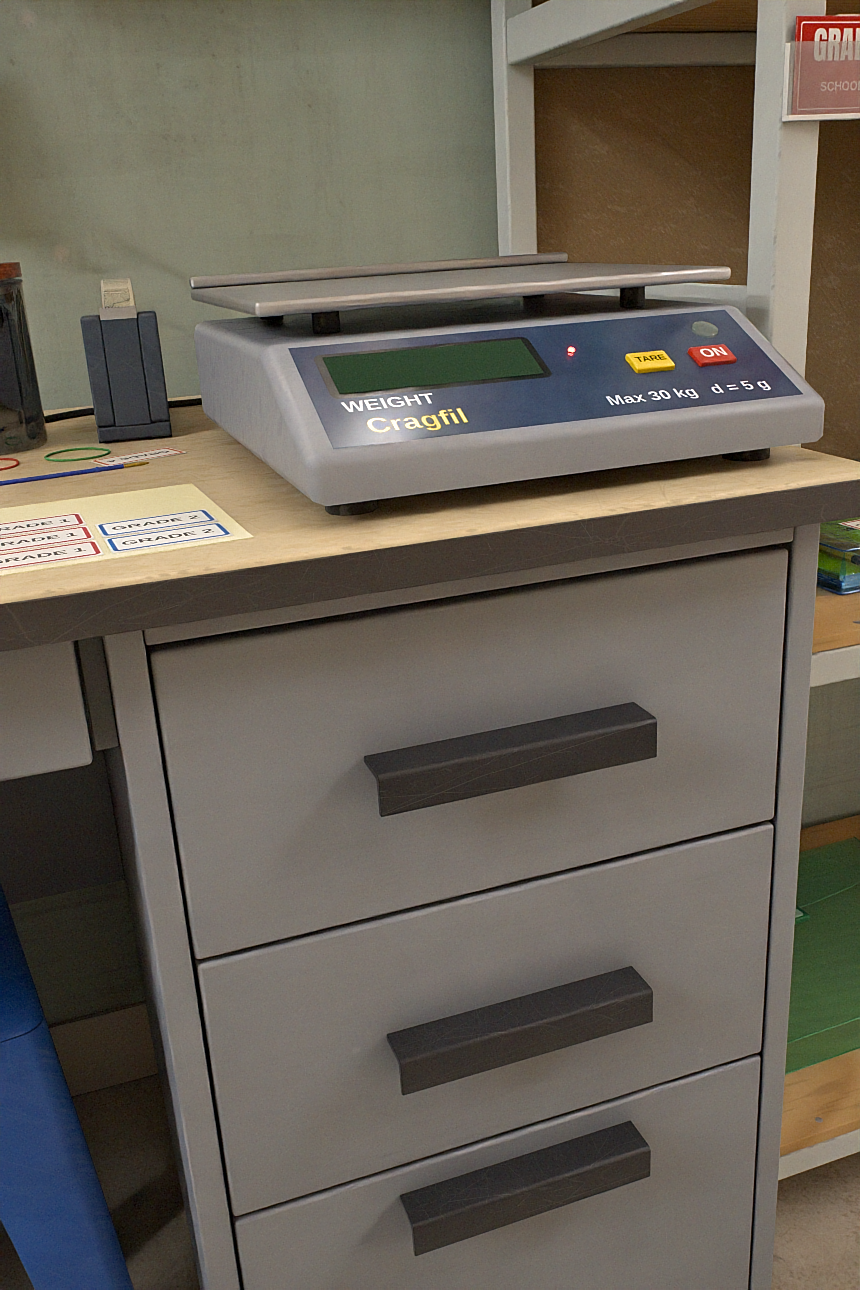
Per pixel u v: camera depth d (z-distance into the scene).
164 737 0.560
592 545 0.572
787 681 0.681
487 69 1.098
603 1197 0.763
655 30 1.079
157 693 0.553
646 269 0.717
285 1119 0.655
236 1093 0.638
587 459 0.596
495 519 0.562
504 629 0.605
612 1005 0.678
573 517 0.565
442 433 0.572
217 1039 0.623
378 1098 0.673
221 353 0.723
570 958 0.690
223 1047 0.626
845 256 1.249
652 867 0.689
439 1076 0.650
